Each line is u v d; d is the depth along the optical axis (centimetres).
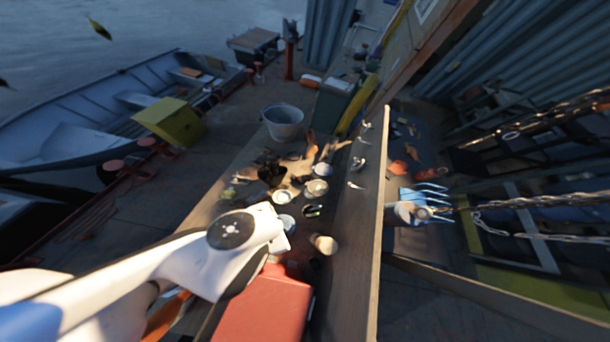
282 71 274.6
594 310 87.7
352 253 36.4
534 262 158.4
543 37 192.8
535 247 113.6
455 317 120.5
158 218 121.4
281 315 31.7
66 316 10.9
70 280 12.0
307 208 60.9
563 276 155.6
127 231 113.6
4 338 8.1
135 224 116.7
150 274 17.2
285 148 75.9
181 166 147.6
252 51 327.7
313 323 40.5
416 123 115.7
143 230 115.6
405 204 55.2
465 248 153.4
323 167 63.2
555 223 192.6
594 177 197.7
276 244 33.7
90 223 111.8
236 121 191.0
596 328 19.8
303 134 83.3
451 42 324.2
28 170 132.9
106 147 171.1
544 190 220.2
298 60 308.3
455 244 153.8
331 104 139.7
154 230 116.8
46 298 10.4
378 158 44.9
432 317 117.9
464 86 269.0
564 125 128.4
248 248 17.6
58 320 10.1
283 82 256.2
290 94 241.4
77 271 98.2
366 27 163.6
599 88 222.4
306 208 60.8
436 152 227.3
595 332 19.8
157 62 249.1
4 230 104.7
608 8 163.5
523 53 210.7
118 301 19.3
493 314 126.3
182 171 145.1
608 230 176.1
